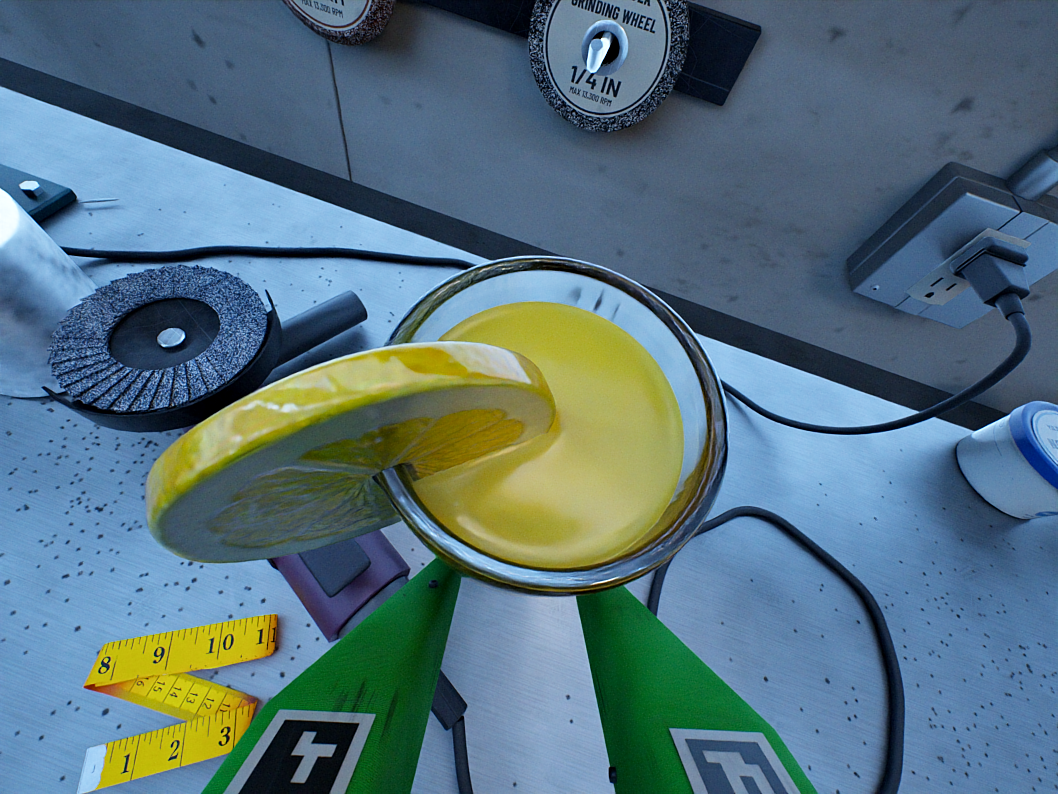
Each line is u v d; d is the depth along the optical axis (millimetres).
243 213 461
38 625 257
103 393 252
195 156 494
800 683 315
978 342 449
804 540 369
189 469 55
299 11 347
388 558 266
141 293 290
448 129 434
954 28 282
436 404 63
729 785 66
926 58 297
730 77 326
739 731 76
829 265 430
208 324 291
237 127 505
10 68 517
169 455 57
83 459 309
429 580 127
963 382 492
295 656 271
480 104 406
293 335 351
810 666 322
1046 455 384
